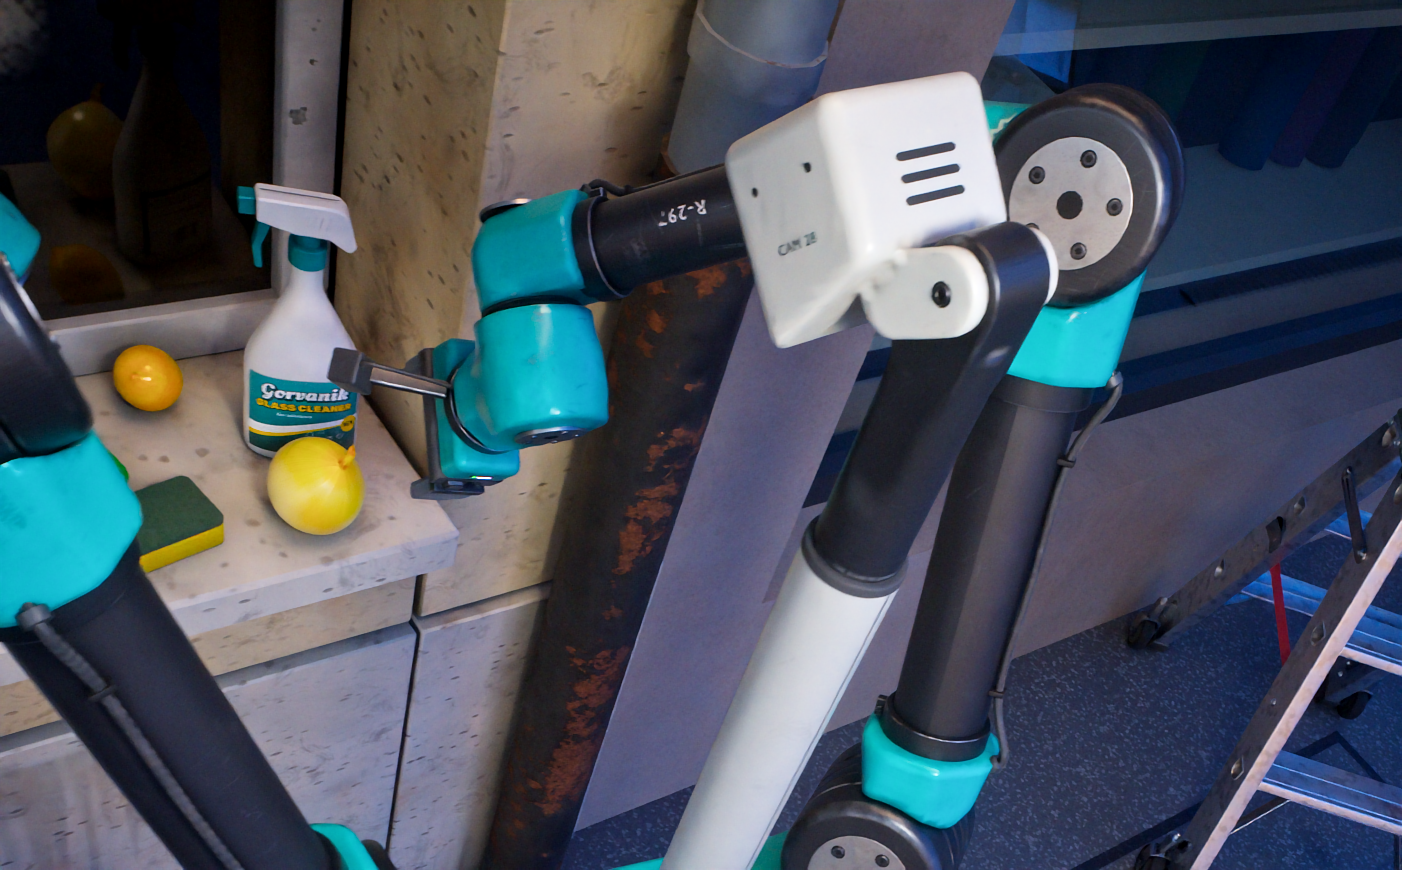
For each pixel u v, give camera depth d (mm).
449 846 2035
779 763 765
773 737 748
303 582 1337
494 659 1718
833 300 566
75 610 588
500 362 938
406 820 1905
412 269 1318
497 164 1166
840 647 691
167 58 2304
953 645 962
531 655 1758
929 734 999
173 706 654
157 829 714
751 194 567
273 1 1223
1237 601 2742
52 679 619
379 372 995
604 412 969
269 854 746
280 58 1250
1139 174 769
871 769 1012
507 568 1612
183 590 1276
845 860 1043
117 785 690
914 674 990
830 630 681
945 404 577
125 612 613
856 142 530
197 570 1293
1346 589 2200
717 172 880
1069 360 836
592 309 1361
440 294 1293
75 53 2564
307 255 1229
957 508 921
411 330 1363
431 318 1322
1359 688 2873
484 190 1179
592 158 1217
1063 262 803
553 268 916
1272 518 2520
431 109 1194
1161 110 825
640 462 1400
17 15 2461
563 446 1498
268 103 1300
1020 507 905
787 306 578
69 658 588
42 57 2538
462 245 1232
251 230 2278
